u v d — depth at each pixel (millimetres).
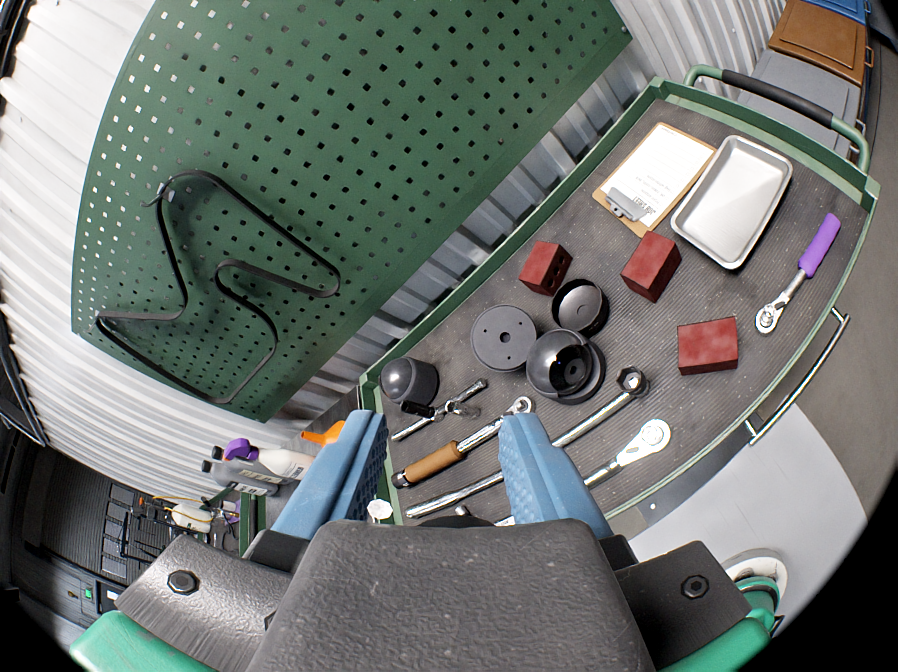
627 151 517
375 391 757
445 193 572
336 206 547
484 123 513
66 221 461
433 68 452
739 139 305
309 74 453
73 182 422
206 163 458
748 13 425
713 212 333
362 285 647
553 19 426
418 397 584
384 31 409
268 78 413
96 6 263
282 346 701
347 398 792
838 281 143
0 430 1741
